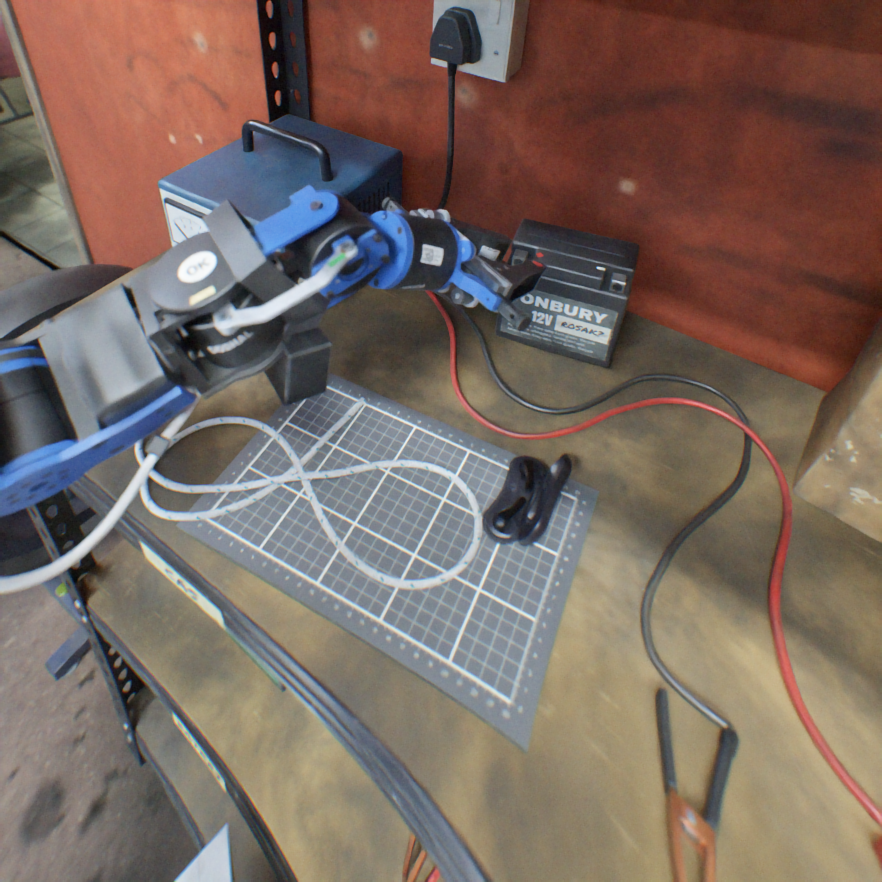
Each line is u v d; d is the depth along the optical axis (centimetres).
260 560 46.1
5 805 106.3
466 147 73.6
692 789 38.0
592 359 62.4
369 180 67.0
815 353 61.2
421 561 46.3
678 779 38.1
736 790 38.3
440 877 65.1
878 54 48.2
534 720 39.3
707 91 56.0
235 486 50.3
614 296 57.7
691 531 48.6
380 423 56.1
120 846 101.9
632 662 41.8
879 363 44.7
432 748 38.1
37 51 121.1
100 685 114.3
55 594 121.8
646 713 39.9
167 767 98.3
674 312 67.9
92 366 36.7
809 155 53.7
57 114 128.2
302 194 42.6
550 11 60.7
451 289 71.7
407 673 40.9
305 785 68.7
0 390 36.8
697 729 39.7
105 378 36.4
